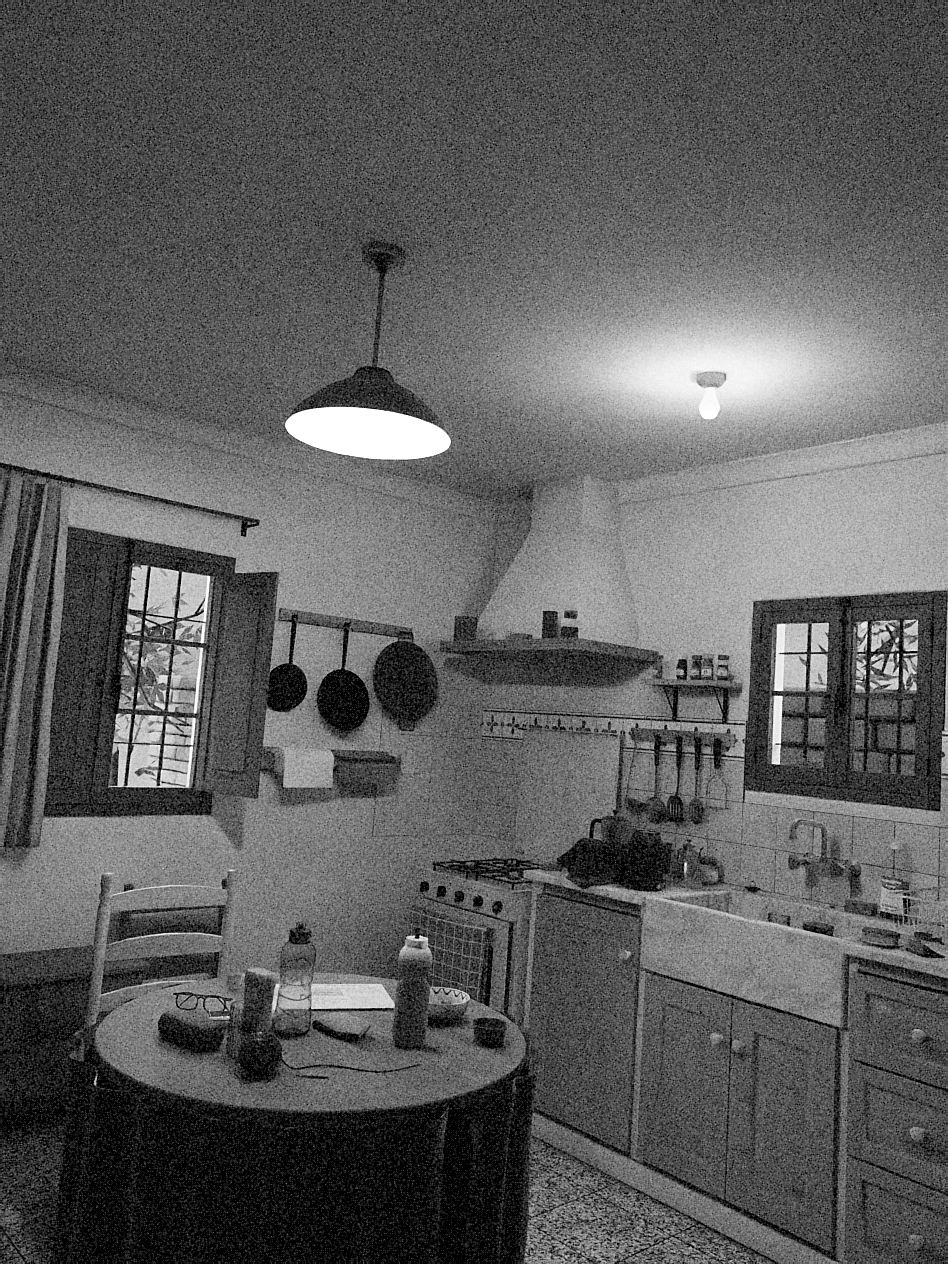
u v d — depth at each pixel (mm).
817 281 2306
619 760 4093
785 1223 2729
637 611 4133
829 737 3423
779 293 2381
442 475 4322
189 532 3766
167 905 2853
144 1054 1899
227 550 3871
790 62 1583
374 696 4333
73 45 1669
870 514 3411
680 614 3963
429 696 4481
